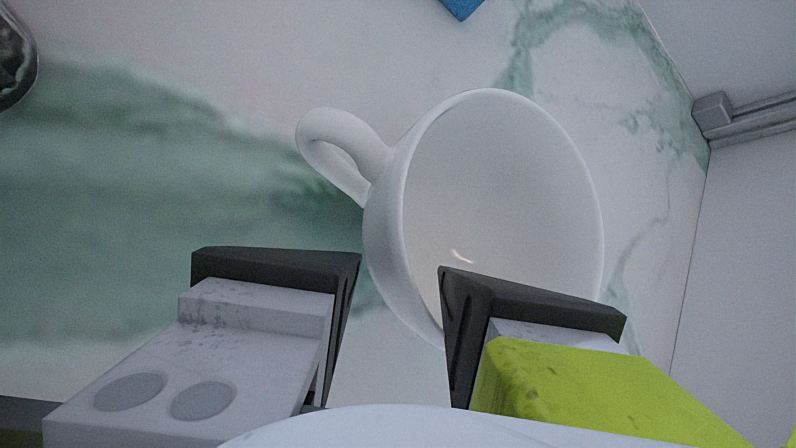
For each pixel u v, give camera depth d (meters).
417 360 0.162
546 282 0.147
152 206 0.117
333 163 0.121
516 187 0.161
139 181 0.116
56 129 0.107
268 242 0.135
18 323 0.098
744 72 0.343
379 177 0.104
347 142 0.094
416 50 0.186
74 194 0.107
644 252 0.286
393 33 0.180
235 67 0.137
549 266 0.150
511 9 0.235
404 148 0.095
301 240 0.142
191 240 0.122
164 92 0.123
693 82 0.374
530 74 0.236
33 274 0.100
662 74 0.351
